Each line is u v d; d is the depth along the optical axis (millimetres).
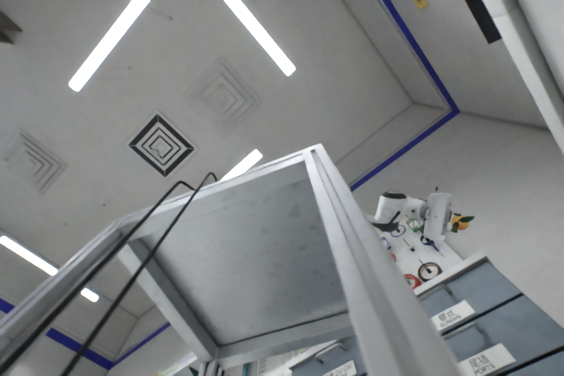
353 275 179
